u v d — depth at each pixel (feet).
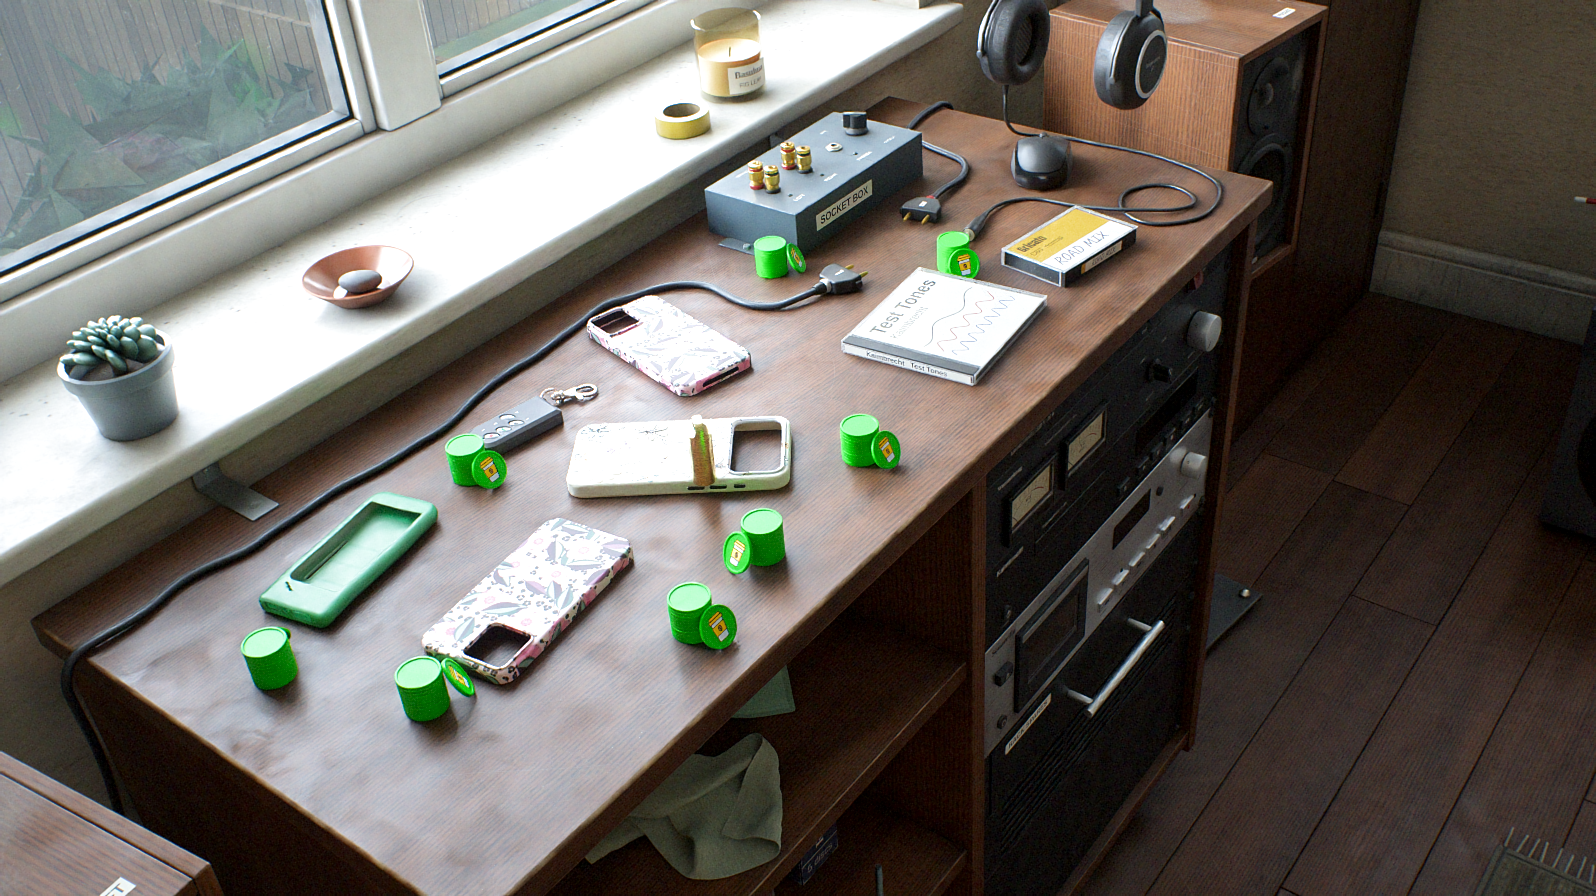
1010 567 4.283
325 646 3.316
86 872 2.631
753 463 3.768
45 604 3.600
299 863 3.220
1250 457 8.337
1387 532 7.741
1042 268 4.403
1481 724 6.633
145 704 3.219
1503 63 8.544
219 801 3.359
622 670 3.189
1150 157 5.043
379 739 3.072
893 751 3.972
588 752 3.003
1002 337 4.119
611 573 3.420
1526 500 7.870
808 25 5.733
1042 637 4.931
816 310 4.366
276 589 3.426
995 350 4.067
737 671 3.162
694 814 3.753
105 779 3.498
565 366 4.208
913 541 3.583
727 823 3.740
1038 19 4.840
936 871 4.567
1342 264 9.042
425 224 4.556
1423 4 8.652
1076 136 5.940
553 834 2.837
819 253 4.649
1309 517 7.882
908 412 3.906
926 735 4.466
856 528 3.527
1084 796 5.481
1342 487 8.069
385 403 4.116
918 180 5.021
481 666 3.178
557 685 3.165
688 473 3.685
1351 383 8.857
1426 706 6.741
